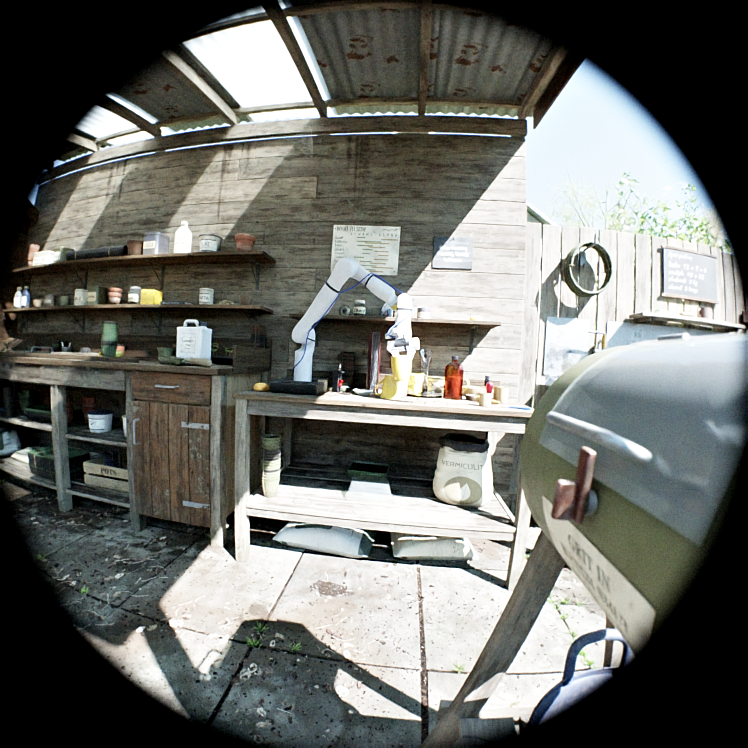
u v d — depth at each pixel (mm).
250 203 2116
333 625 1153
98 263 2110
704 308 1808
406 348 1491
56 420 1676
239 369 1725
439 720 561
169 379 1566
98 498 1690
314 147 2053
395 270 2032
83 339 2270
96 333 2291
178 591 1243
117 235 2237
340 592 1339
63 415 1712
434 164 1980
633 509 208
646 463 204
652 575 175
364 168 2027
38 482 1745
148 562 1402
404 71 1665
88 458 1971
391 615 1217
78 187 2265
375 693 875
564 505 259
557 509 260
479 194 1960
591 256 1992
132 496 1638
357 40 1423
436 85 1775
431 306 2026
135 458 1610
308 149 2058
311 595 1313
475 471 1540
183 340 1697
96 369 1610
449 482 1571
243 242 1974
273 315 2135
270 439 1528
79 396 2336
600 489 251
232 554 1556
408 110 2079
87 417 2018
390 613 1233
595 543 248
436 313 2025
